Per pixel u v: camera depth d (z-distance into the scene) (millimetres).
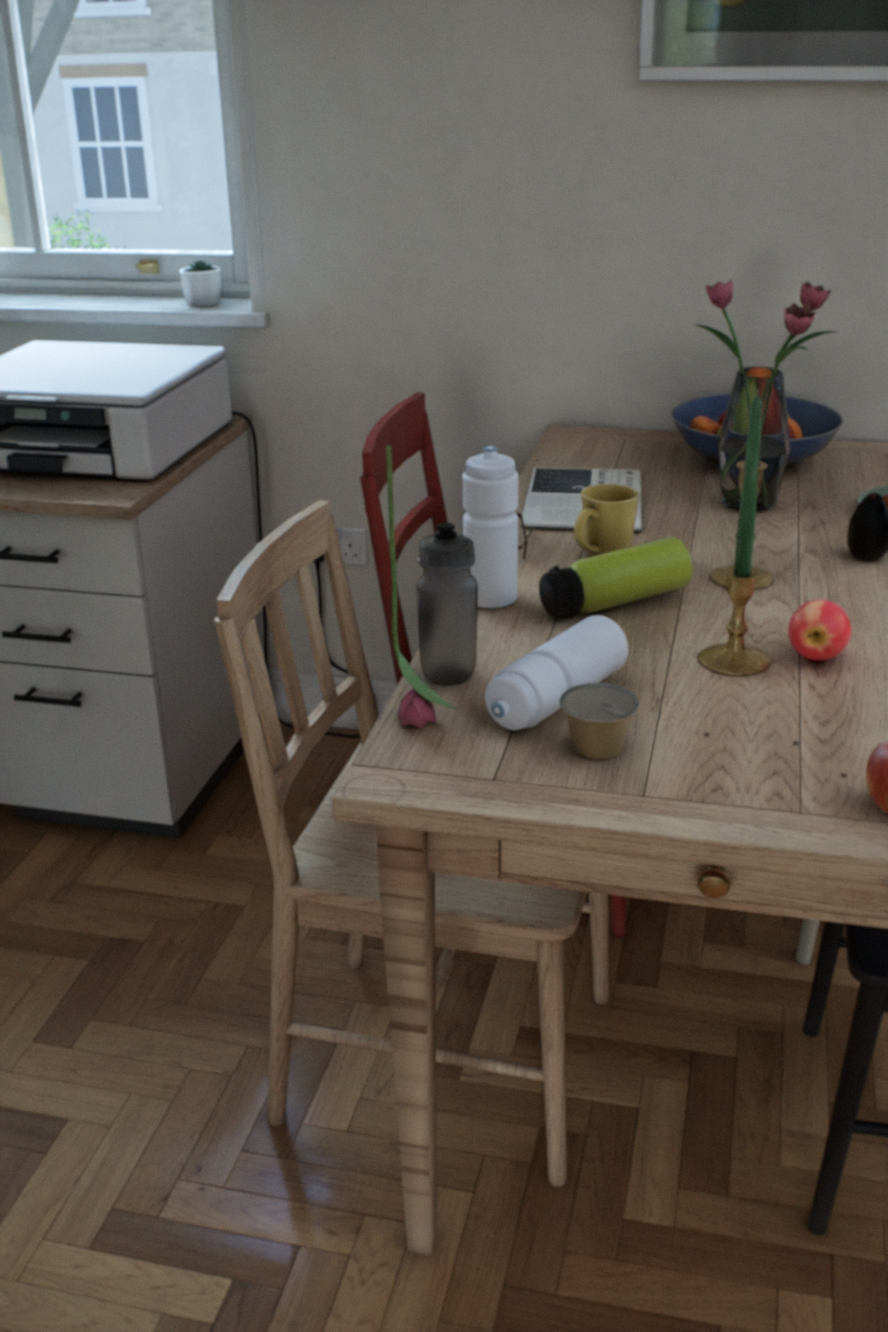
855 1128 1675
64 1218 1806
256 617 2901
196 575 2562
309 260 2589
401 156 2459
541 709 1469
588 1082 2023
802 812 1335
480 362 2600
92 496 2289
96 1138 1937
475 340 2583
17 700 2457
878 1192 1819
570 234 2451
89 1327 1652
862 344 2415
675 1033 2116
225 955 2315
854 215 2320
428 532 2789
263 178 2538
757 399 1495
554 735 1487
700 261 2417
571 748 1460
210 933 2371
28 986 2247
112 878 2528
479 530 1753
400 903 1476
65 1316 1666
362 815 1379
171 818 2551
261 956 2311
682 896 1402
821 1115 1951
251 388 2738
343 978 2254
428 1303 1677
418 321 2592
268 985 2241
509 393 2614
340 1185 1852
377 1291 1695
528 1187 1843
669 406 2550
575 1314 1658
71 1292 1699
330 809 1898
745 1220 1783
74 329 2773
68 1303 1684
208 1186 1854
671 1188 1836
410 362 2633
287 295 2631
